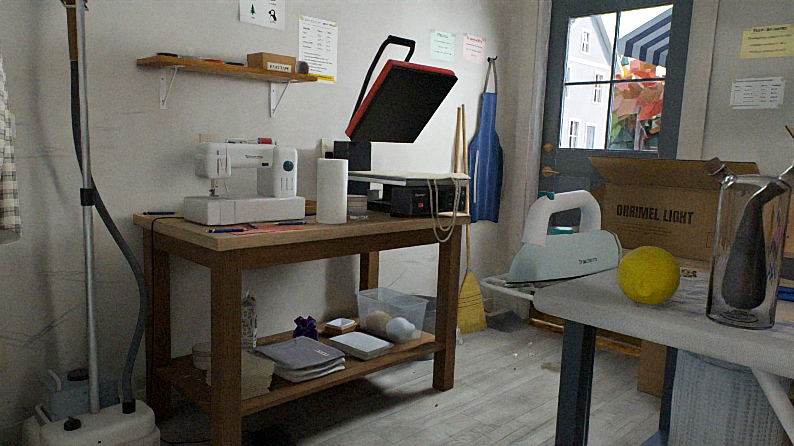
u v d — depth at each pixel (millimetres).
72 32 1683
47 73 1924
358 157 2705
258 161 2061
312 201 2604
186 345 2390
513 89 3662
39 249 1973
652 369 2668
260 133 2505
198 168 1973
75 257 2054
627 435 2290
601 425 2364
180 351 2375
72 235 2038
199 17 2255
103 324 2149
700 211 1081
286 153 2115
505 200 3763
